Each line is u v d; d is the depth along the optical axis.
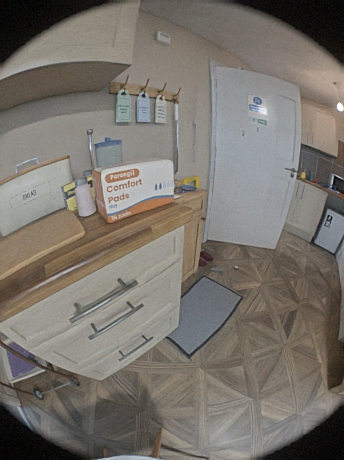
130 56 0.265
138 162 0.362
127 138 0.756
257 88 0.807
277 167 1.194
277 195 1.357
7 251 0.232
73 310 0.289
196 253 1.222
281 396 0.363
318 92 0.648
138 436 0.246
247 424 0.262
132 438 0.224
